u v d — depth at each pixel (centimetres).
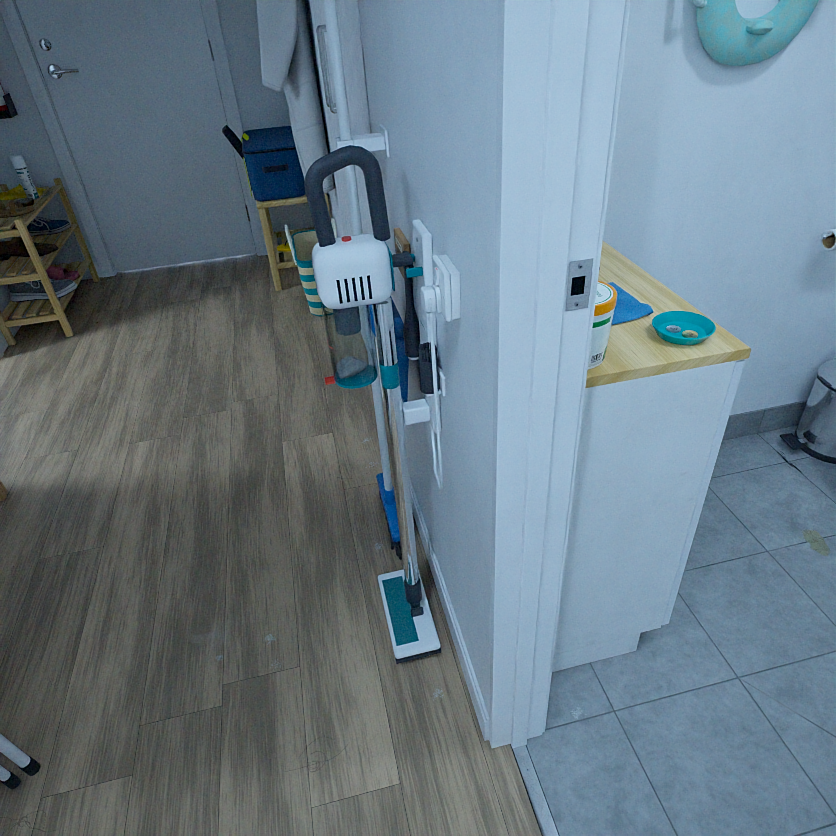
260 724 136.0
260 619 158.3
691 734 128.9
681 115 140.0
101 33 291.9
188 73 308.6
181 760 130.7
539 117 58.4
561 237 64.8
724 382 101.8
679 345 100.6
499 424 79.0
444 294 85.1
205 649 152.1
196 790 125.7
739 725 129.9
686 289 167.7
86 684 146.3
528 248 65.9
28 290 297.1
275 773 127.5
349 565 171.0
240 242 361.2
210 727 136.1
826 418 187.4
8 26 281.4
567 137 59.0
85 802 125.0
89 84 302.0
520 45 54.6
